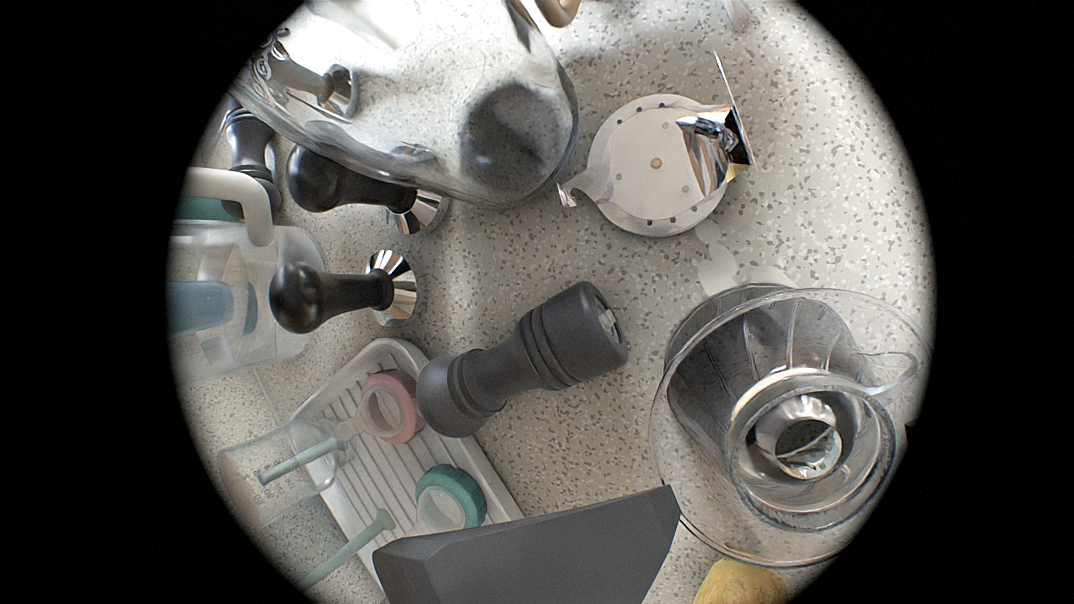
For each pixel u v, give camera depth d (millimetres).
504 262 219
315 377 302
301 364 309
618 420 204
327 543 303
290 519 289
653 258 187
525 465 230
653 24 171
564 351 158
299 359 309
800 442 169
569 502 221
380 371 253
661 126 166
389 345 247
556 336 159
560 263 206
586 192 183
